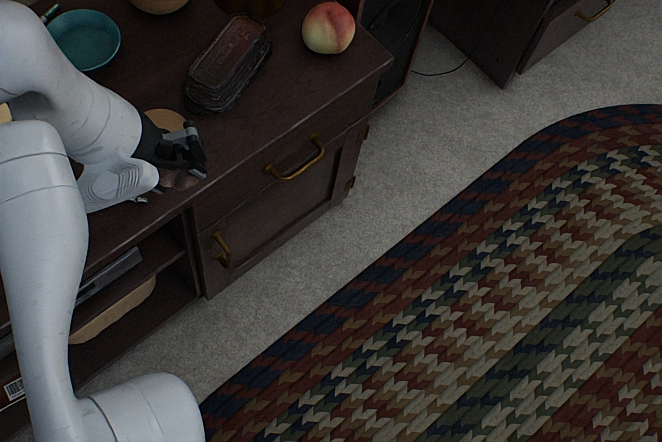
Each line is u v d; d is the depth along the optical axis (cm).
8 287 52.1
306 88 117.0
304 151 125.4
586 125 186.6
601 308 166.0
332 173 147.4
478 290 165.3
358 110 128.6
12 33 53.0
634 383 159.5
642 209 177.9
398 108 184.3
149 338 154.5
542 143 183.6
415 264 166.6
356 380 154.2
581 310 165.5
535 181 178.6
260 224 140.4
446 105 186.0
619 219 176.4
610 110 189.4
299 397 152.0
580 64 195.4
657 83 195.1
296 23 122.2
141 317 148.0
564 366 159.6
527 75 192.3
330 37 114.5
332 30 114.1
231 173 110.5
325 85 117.5
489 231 171.6
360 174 175.4
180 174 85.7
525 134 184.5
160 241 130.1
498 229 172.2
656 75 196.2
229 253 125.7
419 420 151.9
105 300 124.8
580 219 175.3
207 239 124.8
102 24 116.8
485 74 191.2
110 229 104.0
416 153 179.3
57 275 51.8
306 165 119.9
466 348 159.5
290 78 117.5
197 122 112.6
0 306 98.0
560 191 178.2
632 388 159.2
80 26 117.2
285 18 122.4
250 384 151.9
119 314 145.3
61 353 51.1
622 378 159.7
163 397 52.4
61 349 51.3
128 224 104.6
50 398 49.2
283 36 120.8
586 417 155.6
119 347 145.1
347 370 154.9
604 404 157.1
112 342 145.4
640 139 186.5
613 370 160.3
